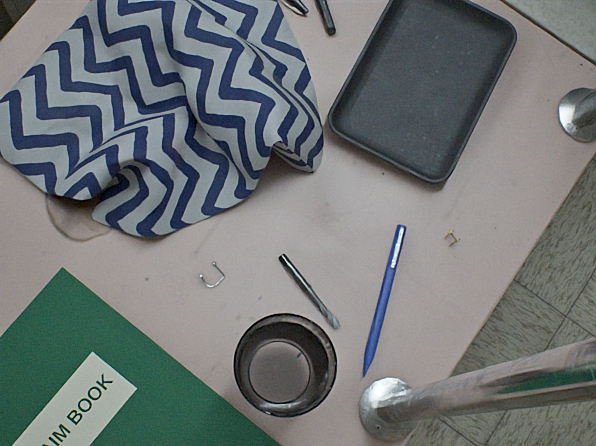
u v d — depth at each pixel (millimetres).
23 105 829
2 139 822
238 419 779
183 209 835
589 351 342
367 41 873
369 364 814
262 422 801
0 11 1136
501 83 896
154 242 830
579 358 350
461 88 887
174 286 823
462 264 850
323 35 892
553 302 1739
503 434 1673
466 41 899
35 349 779
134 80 844
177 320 816
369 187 860
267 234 841
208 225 838
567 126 885
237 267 831
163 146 805
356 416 809
